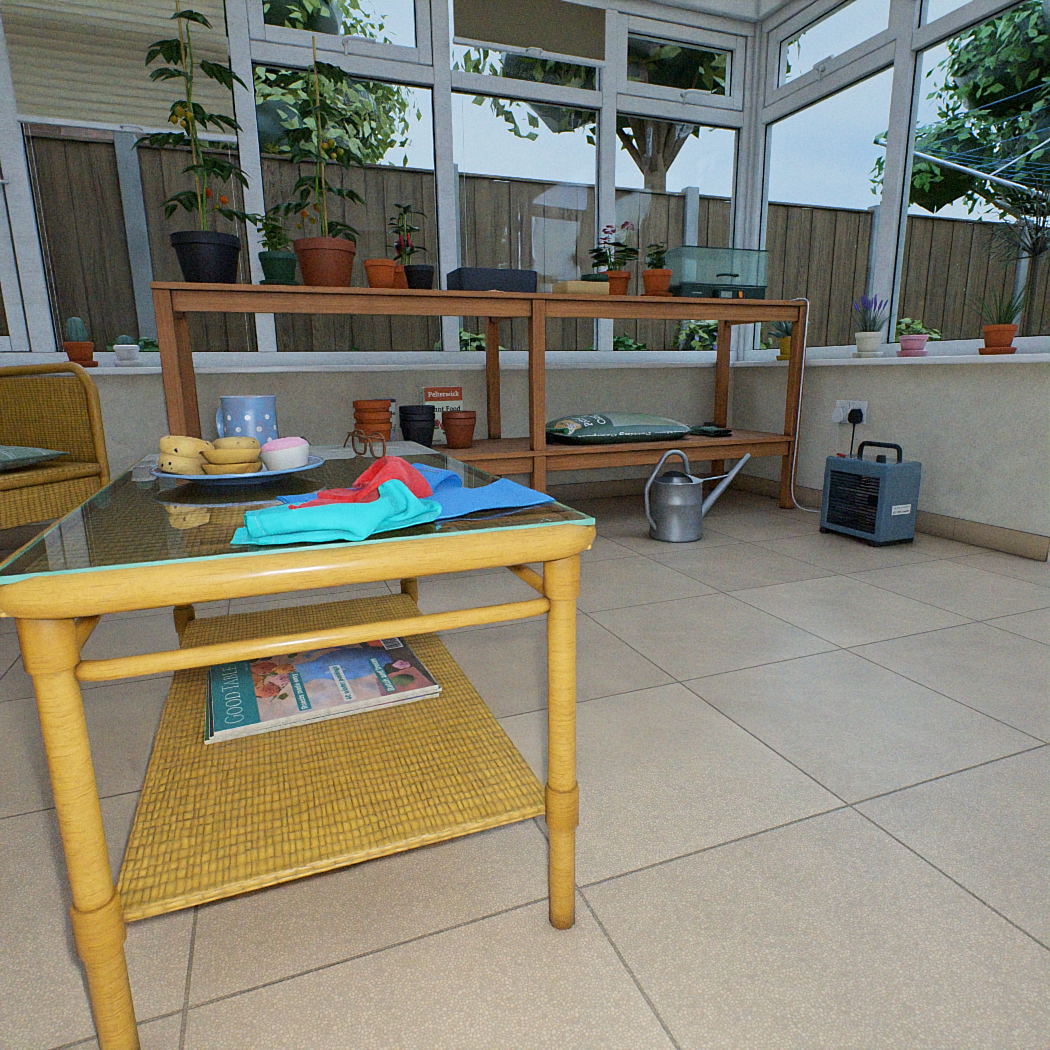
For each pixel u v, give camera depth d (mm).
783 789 945
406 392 2715
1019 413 2054
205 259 2085
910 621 1559
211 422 2483
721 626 1544
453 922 724
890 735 1079
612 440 2554
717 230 5131
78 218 3717
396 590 1830
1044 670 1301
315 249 2190
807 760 1014
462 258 4500
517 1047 589
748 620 1579
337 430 2649
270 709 866
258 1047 592
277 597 1785
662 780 969
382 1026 610
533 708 1181
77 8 2206
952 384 2243
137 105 2323
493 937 704
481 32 2662
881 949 684
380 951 689
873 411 2540
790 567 1993
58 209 3671
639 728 1110
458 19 2616
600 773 988
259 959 681
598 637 1490
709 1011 620
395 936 707
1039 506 2025
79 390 1928
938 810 896
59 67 2227
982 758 1013
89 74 2248
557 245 4707
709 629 1527
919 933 702
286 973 665
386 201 4255
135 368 2325
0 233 2285
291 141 2243
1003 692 1216
